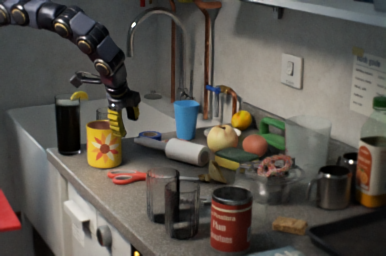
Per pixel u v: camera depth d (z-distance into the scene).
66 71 2.421
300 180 1.424
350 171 1.430
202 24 2.252
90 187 1.529
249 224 1.213
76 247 1.822
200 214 1.392
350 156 1.546
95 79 1.395
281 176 1.466
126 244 1.471
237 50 2.077
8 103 2.343
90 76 2.468
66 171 1.650
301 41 1.792
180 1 2.224
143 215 1.384
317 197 1.428
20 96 2.359
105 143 1.632
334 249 1.173
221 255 1.212
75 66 2.433
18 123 2.153
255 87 2.008
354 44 1.607
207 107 2.216
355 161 1.478
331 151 1.693
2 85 2.320
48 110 2.382
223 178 1.575
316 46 1.738
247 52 2.029
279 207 1.427
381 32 1.521
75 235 1.815
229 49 2.117
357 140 1.628
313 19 1.738
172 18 2.224
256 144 1.706
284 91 1.881
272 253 1.208
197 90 2.324
